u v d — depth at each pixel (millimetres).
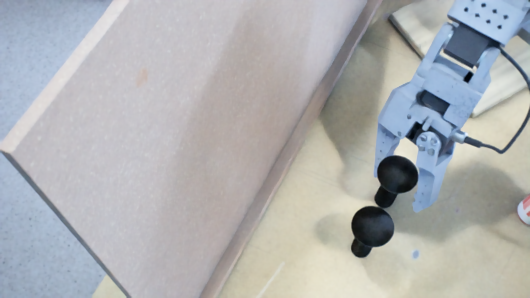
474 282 685
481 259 696
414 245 697
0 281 1460
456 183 730
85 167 412
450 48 577
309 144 739
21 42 1712
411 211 713
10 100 1642
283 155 719
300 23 644
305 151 735
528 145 755
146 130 459
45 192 386
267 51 596
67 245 1501
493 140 755
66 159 393
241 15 528
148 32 423
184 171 531
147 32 422
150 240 520
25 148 359
